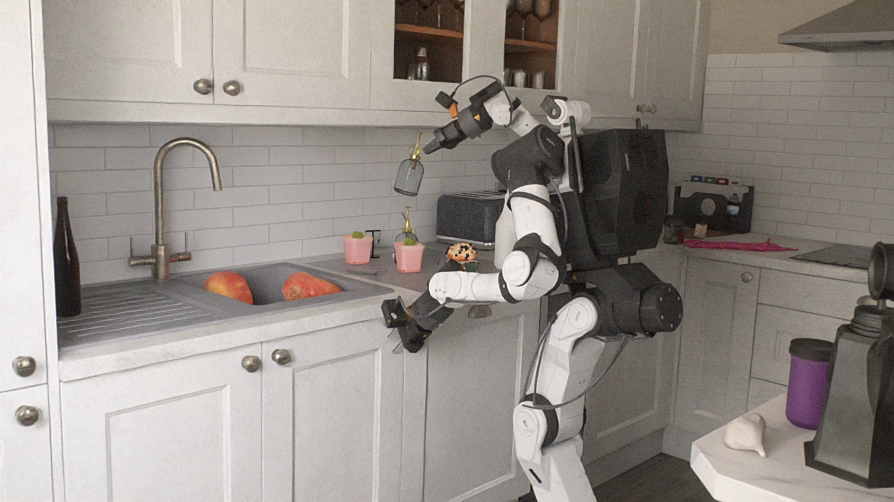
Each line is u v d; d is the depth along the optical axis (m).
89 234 2.230
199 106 2.047
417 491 2.388
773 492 1.135
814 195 3.579
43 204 1.530
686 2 3.667
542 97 3.013
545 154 1.877
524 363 2.674
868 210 3.435
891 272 1.153
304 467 2.081
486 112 2.364
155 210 2.251
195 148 2.419
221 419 1.885
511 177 1.910
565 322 2.075
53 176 2.142
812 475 1.194
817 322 3.003
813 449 1.261
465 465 2.543
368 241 2.670
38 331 1.556
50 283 1.559
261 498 1.988
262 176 2.597
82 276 2.232
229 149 2.500
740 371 3.224
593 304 2.032
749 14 3.705
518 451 2.219
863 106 3.410
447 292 1.984
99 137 2.213
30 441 1.573
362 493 2.241
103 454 1.683
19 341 1.533
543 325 2.720
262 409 1.954
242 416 1.914
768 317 3.126
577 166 1.943
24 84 1.478
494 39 2.783
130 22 1.899
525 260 1.812
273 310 2.000
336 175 2.808
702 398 3.357
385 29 2.436
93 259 2.248
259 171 2.587
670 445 3.527
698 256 3.277
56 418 1.603
